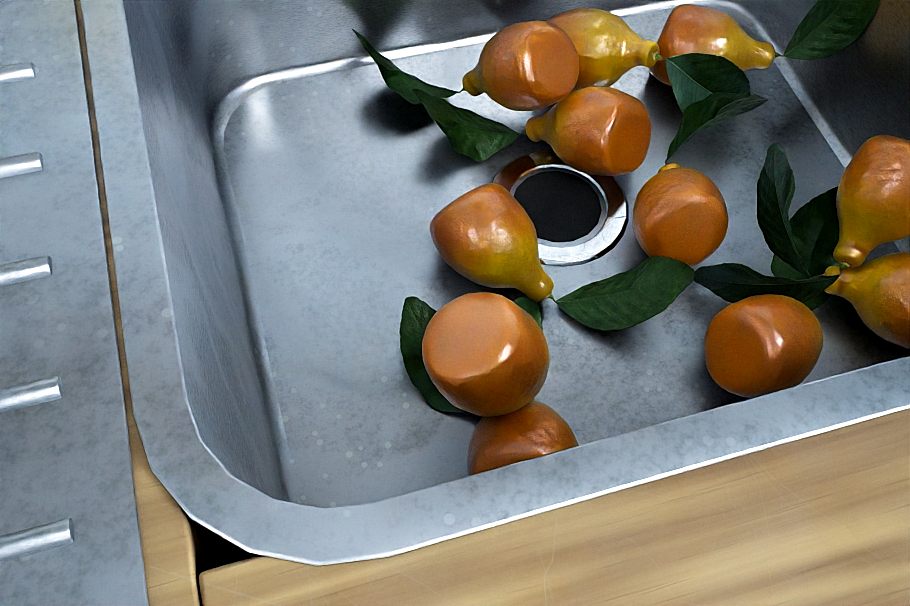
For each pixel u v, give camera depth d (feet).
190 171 1.320
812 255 1.572
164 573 0.780
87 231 0.957
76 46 1.097
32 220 0.962
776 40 1.882
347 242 1.602
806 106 1.807
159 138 1.127
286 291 1.545
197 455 0.831
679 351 1.509
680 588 0.787
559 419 1.232
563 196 1.670
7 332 0.891
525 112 1.778
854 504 0.832
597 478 0.832
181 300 0.972
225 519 0.801
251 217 1.624
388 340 1.502
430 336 1.164
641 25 1.917
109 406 0.854
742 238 1.634
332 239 1.604
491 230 1.439
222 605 0.767
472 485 0.824
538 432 1.184
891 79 1.597
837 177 1.716
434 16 1.805
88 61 1.089
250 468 1.115
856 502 0.833
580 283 1.573
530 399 1.188
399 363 1.480
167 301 0.915
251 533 0.795
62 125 1.032
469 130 1.700
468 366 1.109
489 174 1.693
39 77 1.069
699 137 1.758
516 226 1.455
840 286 1.508
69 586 0.767
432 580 0.784
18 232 0.953
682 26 1.700
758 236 1.638
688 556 0.802
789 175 1.471
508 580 0.786
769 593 0.787
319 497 1.358
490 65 1.606
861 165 1.441
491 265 1.452
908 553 0.810
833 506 0.830
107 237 0.959
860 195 1.434
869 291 1.463
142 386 0.865
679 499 0.829
